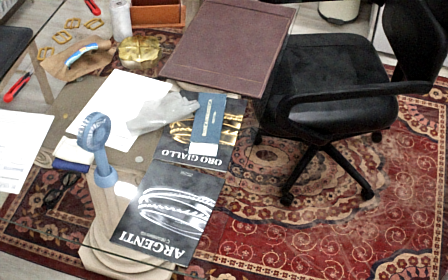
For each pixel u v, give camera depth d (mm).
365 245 2208
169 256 1323
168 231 1370
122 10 1768
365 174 2453
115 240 1350
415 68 1929
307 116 1962
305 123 1963
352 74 2084
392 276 2110
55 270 2118
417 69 1916
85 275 2106
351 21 3197
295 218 2298
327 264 2152
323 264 2152
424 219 2289
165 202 1428
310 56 2150
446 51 1778
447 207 2329
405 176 2445
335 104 1988
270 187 2404
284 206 2338
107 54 1768
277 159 2508
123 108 1662
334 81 2056
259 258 2172
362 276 2113
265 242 2221
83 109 1659
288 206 2338
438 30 1772
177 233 1367
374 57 2172
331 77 2070
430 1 1811
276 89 2034
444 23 1736
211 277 2114
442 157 2520
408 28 1959
